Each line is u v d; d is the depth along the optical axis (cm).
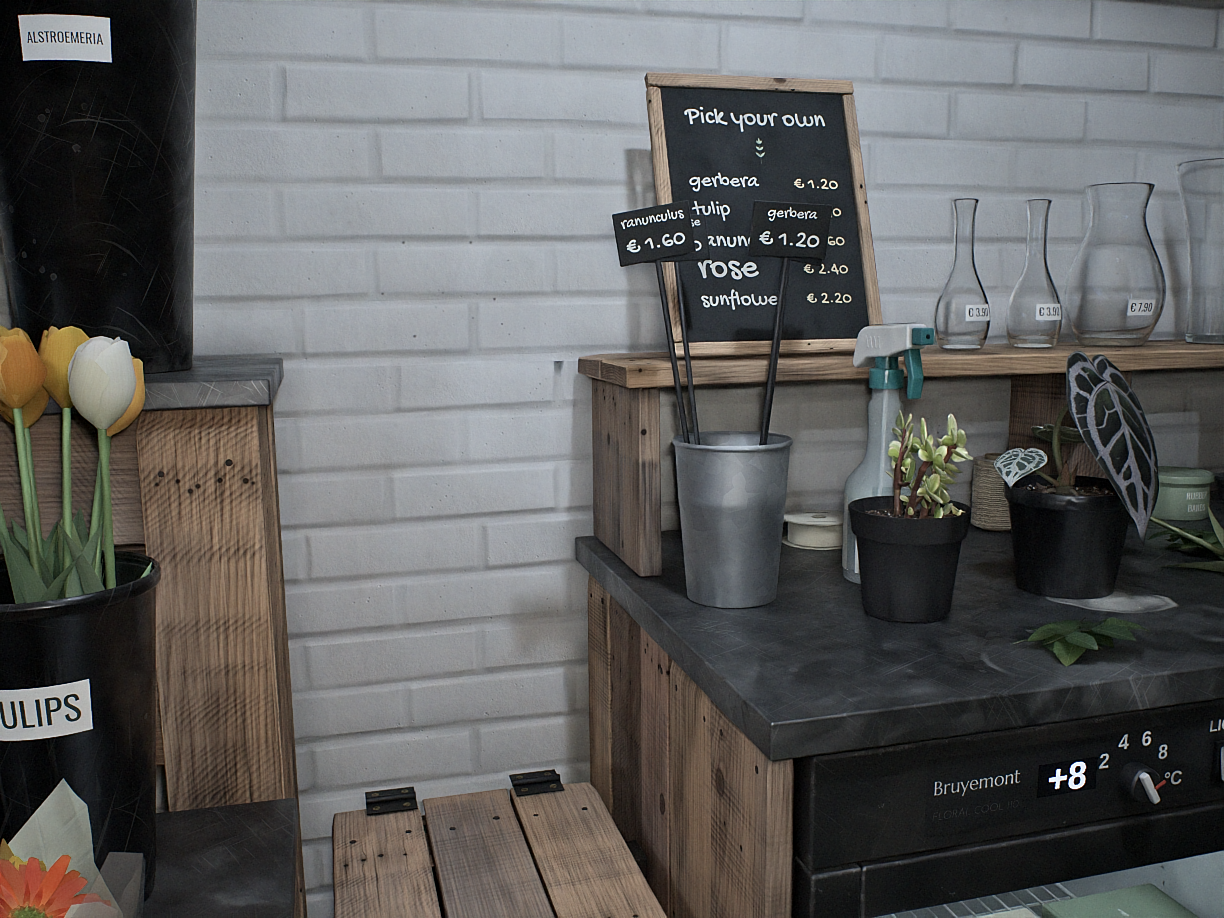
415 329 121.5
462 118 119.5
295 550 121.7
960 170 136.0
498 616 129.2
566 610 131.4
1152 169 143.2
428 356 122.7
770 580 99.5
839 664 83.6
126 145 90.2
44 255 90.2
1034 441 135.5
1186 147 144.5
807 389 135.0
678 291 104.2
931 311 137.8
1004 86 136.2
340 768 126.9
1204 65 142.9
